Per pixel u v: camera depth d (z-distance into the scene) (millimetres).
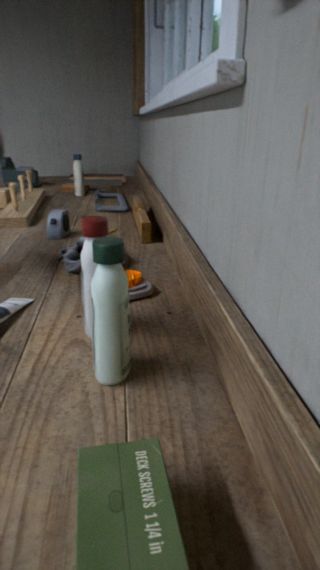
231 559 274
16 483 330
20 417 405
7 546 281
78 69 2109
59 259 873
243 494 323
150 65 1494
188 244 691
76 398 434
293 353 323
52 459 354
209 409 419
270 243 364
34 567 268
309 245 290
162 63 1496
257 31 380
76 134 2233
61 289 720
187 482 333
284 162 328
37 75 2099
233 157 470
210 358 512
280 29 328
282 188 334
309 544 254
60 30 2032
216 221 561
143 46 1641
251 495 322
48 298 682
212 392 446
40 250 941
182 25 1117
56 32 2034
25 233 1085
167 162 1072
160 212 1070
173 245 837
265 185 372
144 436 382
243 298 449
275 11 337
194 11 946
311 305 290
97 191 1600
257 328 406
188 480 335
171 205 1020
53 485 329
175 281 764
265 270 379
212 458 357
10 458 355
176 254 798
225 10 443
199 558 275
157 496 264
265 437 327
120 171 2339
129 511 254
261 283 390
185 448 368
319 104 270
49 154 2259
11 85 2104
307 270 294
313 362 289
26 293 701
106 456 296
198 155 668
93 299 420
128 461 291
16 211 1205
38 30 2022
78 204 1489
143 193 1727
